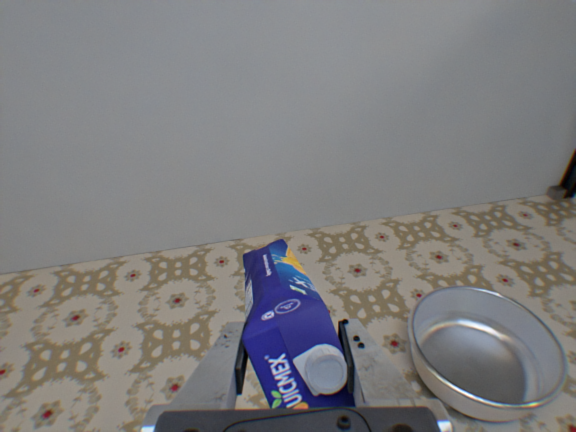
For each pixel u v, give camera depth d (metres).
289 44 0.703
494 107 0.867
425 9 0.718
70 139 0.721
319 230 0.952
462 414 0.592
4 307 0.779
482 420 0.585
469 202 1.016
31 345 0.706
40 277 0.843
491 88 0.838
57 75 0.658
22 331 0.731
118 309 0.767
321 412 0.098
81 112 0.698
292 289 0.174
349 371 0.143
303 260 0.868
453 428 0.110
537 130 0.928
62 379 0.652
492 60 0.802
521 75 0.836
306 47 0.712
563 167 1.012
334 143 0.836
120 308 0.769
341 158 0.861
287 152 0.826
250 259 0.282
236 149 0.798
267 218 0.913
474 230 0.940
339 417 0.095
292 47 0.707
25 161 0.727
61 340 0.713
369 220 0.980
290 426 0.094
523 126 0.913
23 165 0.731
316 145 0.830
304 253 0.886
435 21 0.734
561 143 0.965
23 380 0.652
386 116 0.825
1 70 0.638
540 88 0.863
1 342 0.713
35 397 0.628
